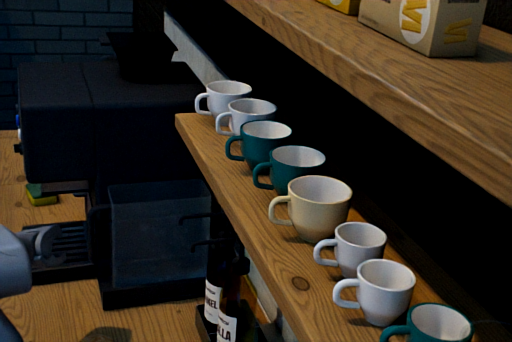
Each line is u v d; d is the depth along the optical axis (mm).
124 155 1508
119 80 1608
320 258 800
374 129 1007
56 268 1583
